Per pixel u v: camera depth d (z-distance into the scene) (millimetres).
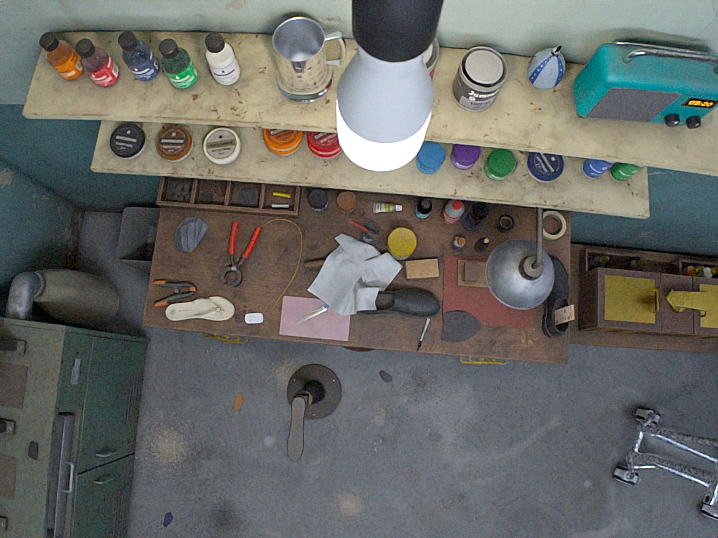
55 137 1566
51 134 1543
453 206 1677
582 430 2259
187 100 946
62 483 1603
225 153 1223
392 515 2198
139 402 2205
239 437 2268
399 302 1673
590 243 2235
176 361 2333
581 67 955
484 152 1250
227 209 1775
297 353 2337
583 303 2076
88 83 957
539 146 923
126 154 1225
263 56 962
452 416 2279
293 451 1582
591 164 1189
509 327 1736
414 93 302
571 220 1947
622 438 2248
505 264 1363
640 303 1940
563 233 1772
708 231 1878
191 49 967
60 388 1547
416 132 337
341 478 2231
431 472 2233
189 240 1766
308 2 880
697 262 2083
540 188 1232
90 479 1764
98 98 950
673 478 2207
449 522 2190
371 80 291
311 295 1762
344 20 923
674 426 2253
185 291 1767
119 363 1981
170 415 2287
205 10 918
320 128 937
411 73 286
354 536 2182
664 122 900
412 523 2191
